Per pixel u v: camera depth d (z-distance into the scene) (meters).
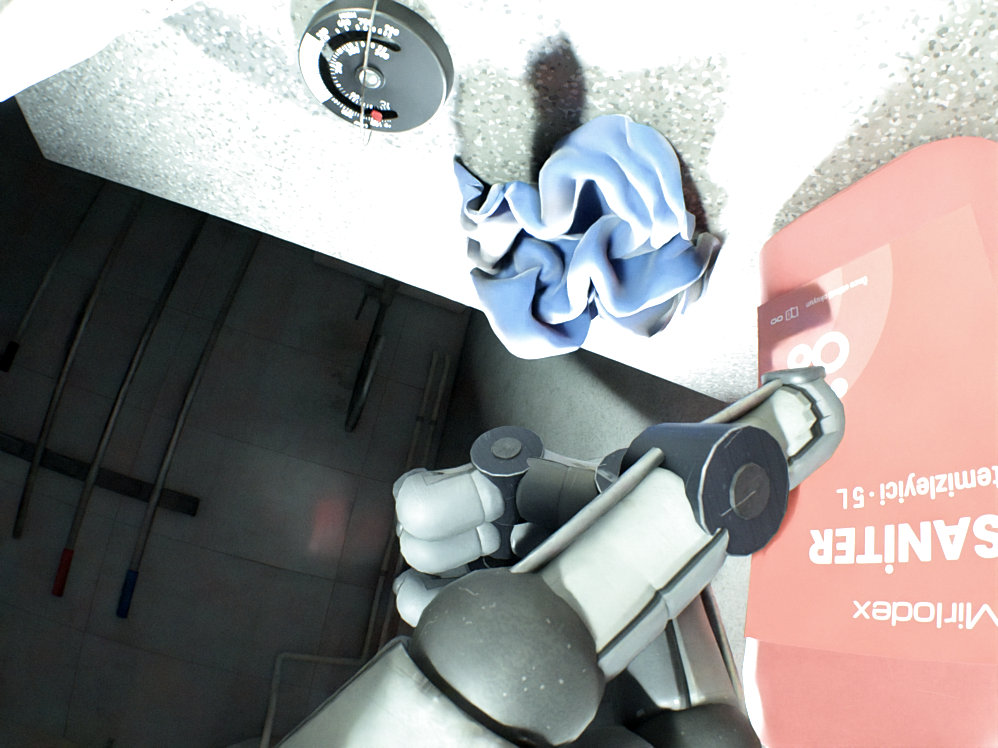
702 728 0.052
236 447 1.313
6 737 0.836
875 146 0.176
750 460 0.061
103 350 1.226
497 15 0.164
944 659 0.105
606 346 0.392
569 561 0.057
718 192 0.223
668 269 0.243
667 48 0.163
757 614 0.169
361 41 0.172
